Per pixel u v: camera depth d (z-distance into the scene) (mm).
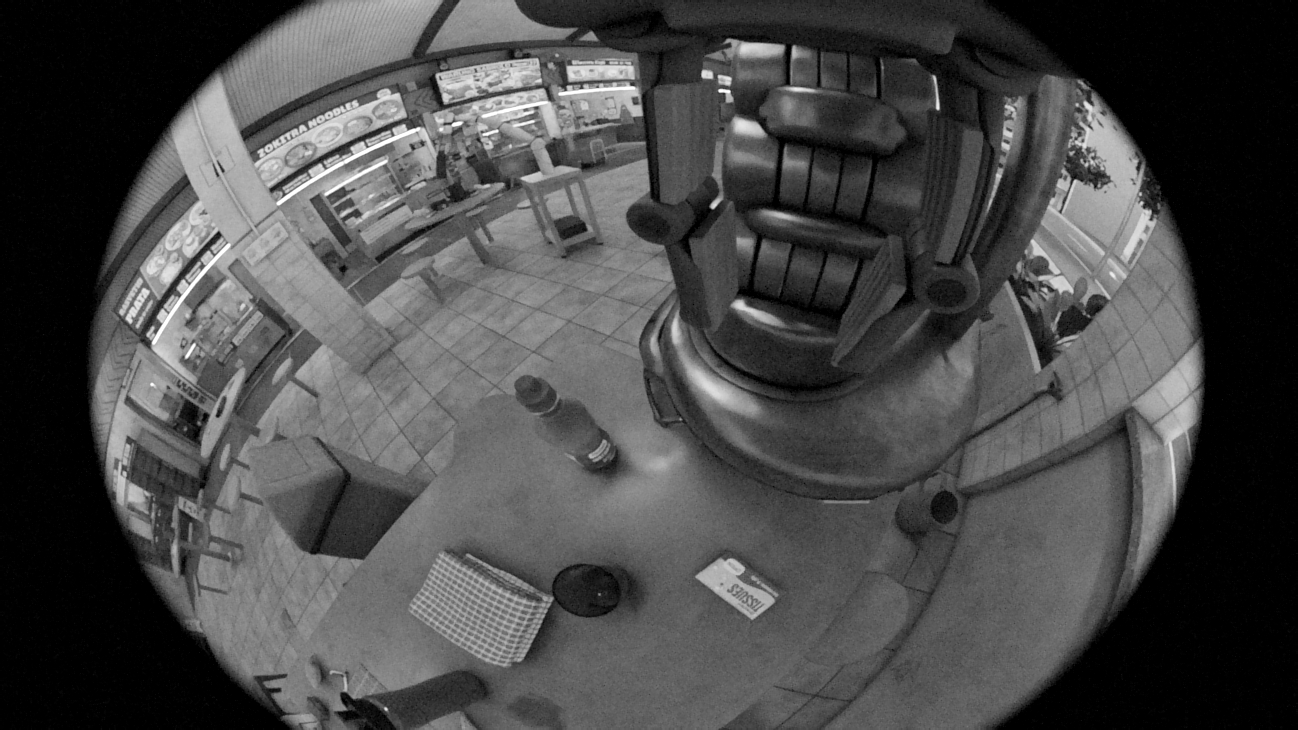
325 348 2189
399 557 339
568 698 184
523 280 2166
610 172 4255
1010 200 97
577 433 316
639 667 225
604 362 564
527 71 2814
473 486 428
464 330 1876
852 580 265
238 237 579
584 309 1819
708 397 237
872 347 68
